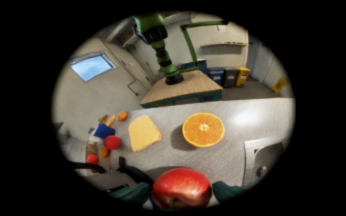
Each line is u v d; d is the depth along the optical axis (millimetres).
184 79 445
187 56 986
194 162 74
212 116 94
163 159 94
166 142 121
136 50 825
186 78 448
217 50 655
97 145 220
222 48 564
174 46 776
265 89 605
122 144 156
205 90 266
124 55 744
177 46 771
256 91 753
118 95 865
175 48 824
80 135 240
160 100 363
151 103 400
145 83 1537
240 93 961
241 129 76
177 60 1124
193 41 601
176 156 93
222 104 131
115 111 812
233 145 67
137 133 145
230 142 73
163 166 82
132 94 1164
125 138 171
